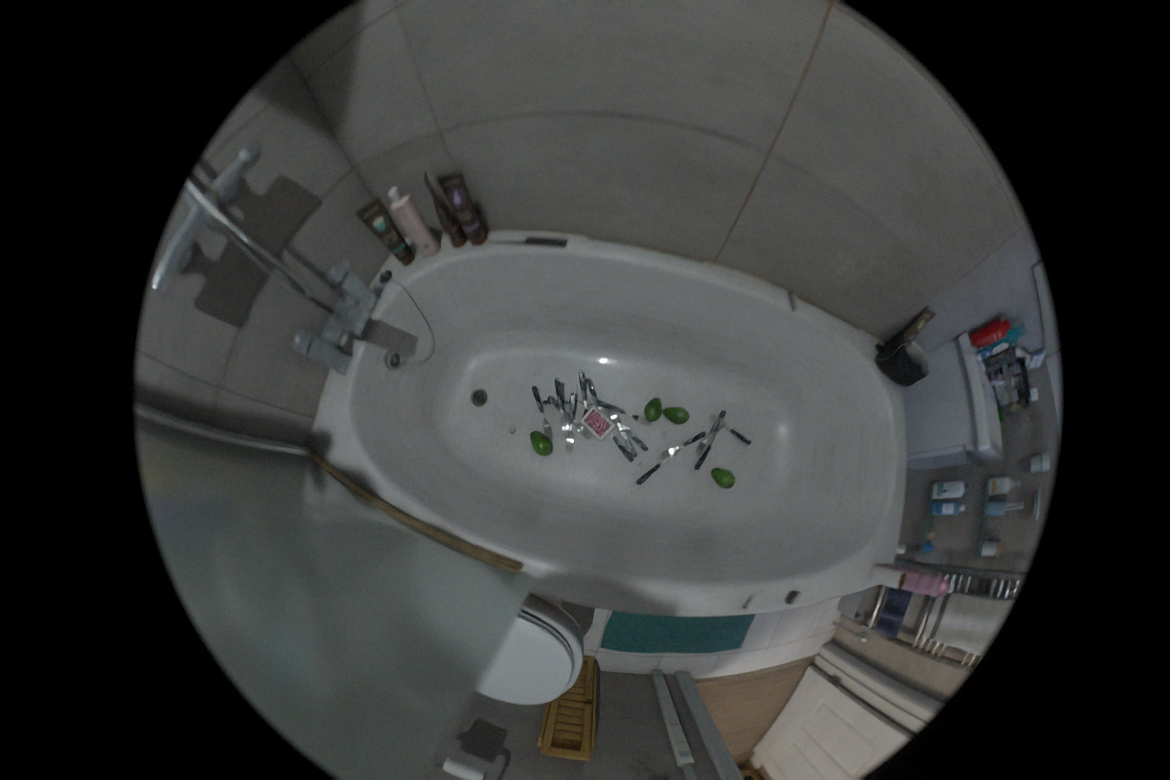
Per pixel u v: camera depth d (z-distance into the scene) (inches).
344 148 8.46
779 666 25.51
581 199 16.98
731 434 31.61
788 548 18.39
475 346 33.20
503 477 29.06
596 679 25.69
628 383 33.39
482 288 25.12
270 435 10.56
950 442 10.59
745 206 13.68
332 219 12.00
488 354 34.15
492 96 8.18
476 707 14.37
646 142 11.21
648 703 20.29
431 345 27.48
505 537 15.82
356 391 17.78
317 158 6.67
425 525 14.17
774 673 25.10
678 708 18.69
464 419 31.91
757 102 6.16
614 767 8.14
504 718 13.95
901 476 14.80
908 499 24.14
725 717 21.99
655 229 18.58
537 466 30.53
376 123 7.58
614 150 12.26
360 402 18.11
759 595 13.11
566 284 24.45
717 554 18.93
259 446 8.66
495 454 30.74
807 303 19.80
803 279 17.72
